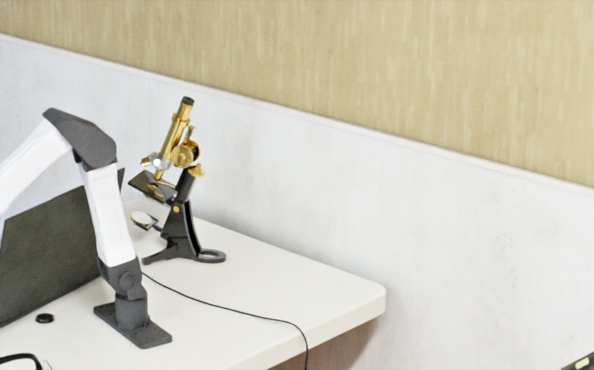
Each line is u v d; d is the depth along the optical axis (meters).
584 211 2.727
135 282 2.740
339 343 3.216
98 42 3.482
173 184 3.427
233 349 2.734
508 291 2.887
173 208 3.103
